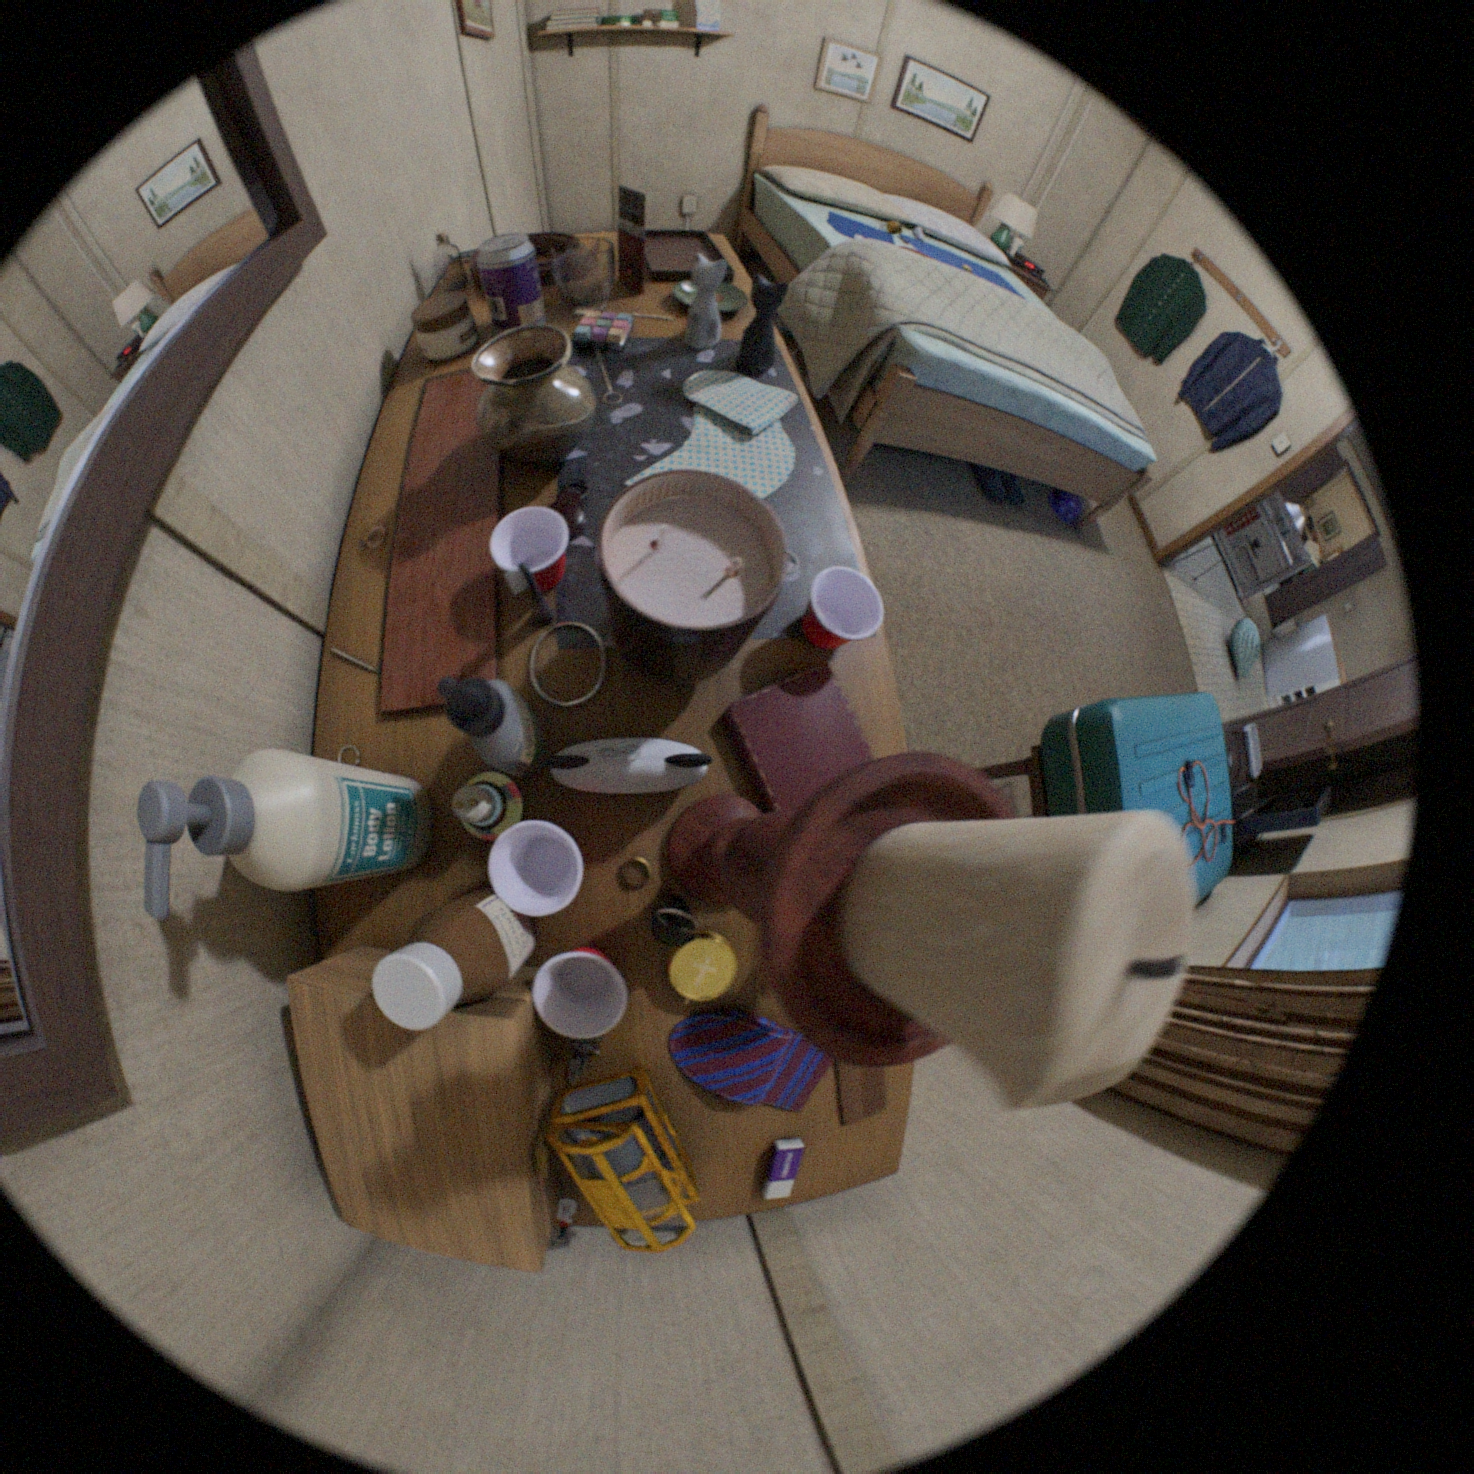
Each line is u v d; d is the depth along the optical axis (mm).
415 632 325
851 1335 97
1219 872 416
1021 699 1218
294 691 306
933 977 51
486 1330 124
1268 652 1271
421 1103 186
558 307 427
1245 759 552
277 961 242
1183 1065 146
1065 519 1395
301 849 168
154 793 106
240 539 226
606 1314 155
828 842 89
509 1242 163
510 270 323
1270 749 530
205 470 183
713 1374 87
